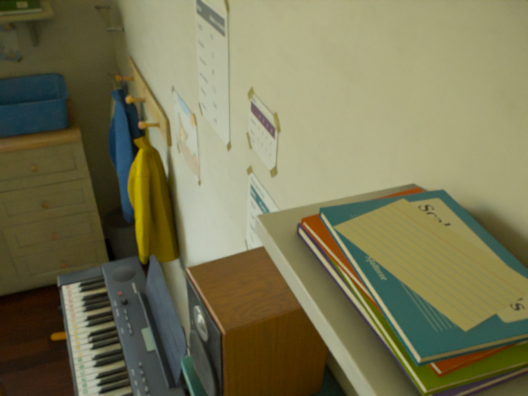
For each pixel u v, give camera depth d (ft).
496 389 1.040
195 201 4.904
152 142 6.560
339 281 1.262
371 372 1.065
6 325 8.260
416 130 1.584
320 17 1.968
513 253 1.330
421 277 1.143
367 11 1.681
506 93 1.237
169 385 4.476
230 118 3.303
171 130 5.216
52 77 7.724
